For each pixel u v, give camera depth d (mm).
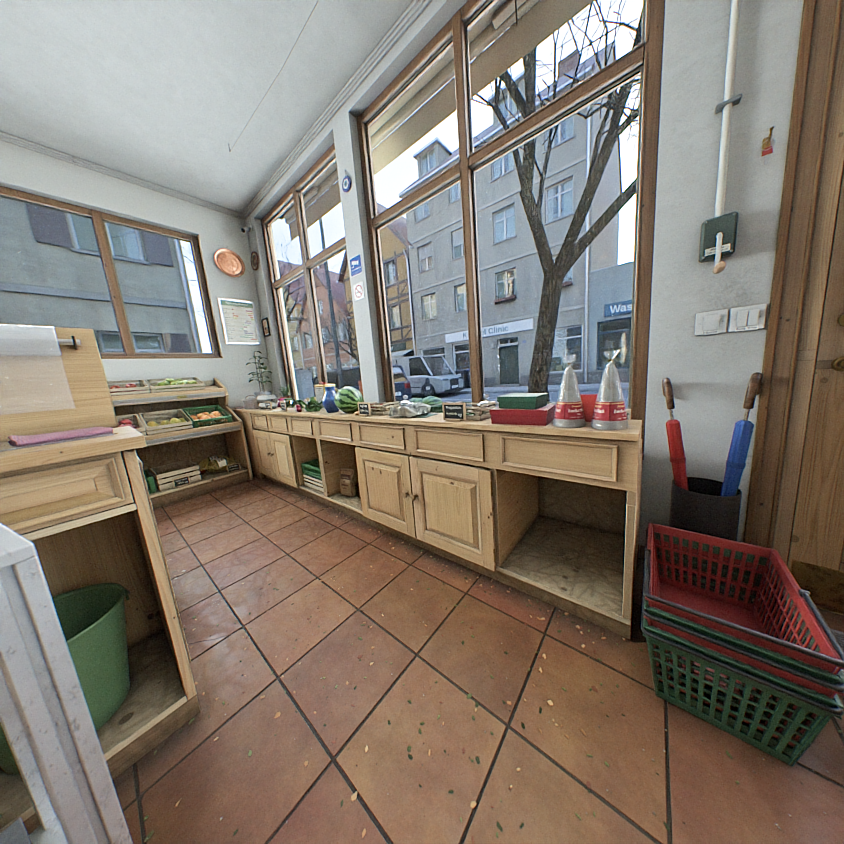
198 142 2318
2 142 2119
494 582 1271
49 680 324
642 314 1247
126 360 2661
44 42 1599
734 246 975
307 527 1890
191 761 738
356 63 1832
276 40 1676
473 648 977
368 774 687
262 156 2511
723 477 1121
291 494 2481
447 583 1291
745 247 985
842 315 884
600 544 1323
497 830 588
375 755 721
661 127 1063
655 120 1119
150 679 851
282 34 1650
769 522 1057
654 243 1131
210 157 2476
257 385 3547
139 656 930
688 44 988
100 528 905
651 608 740
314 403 2164
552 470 1000
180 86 1885
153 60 1727
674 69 1018
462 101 1583
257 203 3080
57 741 325
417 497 1449
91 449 626
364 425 1656
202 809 651
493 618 1088
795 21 849
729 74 926
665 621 719
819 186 868
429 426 1341
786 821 571
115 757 715
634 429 869
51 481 602
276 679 930
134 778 716
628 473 859
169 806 660
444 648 986
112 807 364
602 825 584
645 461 1274
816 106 847
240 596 1311
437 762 699
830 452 946
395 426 1494
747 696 657
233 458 3229
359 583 1333
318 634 1080
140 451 2748
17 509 568
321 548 1638
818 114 847
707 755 673
